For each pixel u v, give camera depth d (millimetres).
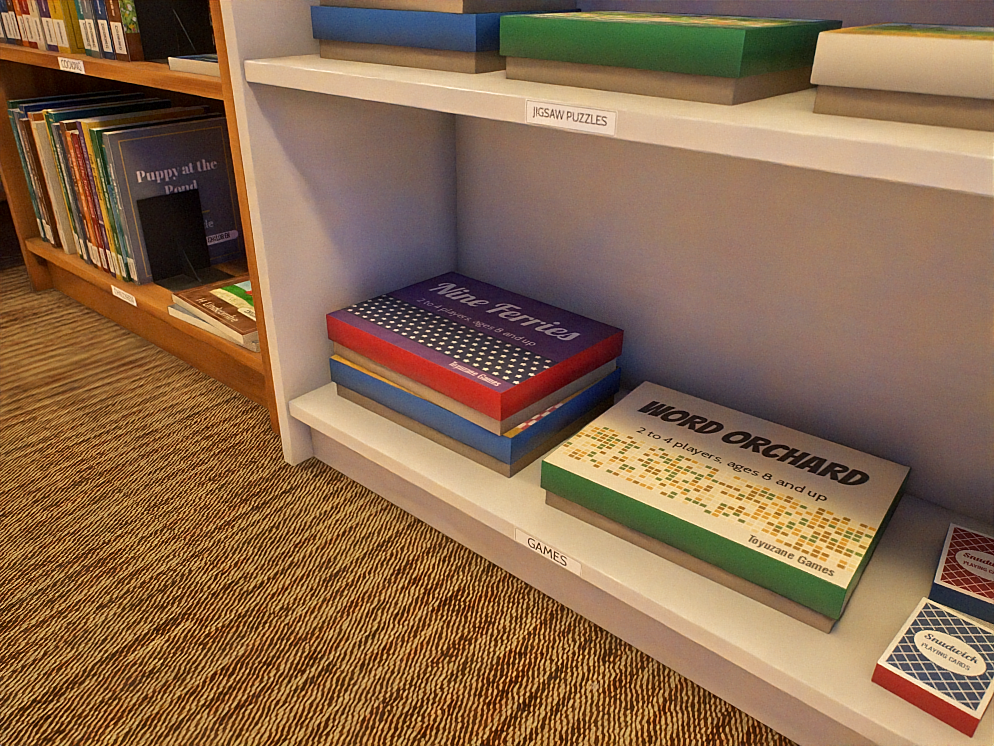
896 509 728
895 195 667
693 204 794
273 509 866
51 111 1208
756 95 521
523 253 969
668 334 869
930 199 650
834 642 583
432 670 668
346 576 771
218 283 1143
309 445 950
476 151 962
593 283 914
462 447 798
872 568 655
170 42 1012
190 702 637
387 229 937
